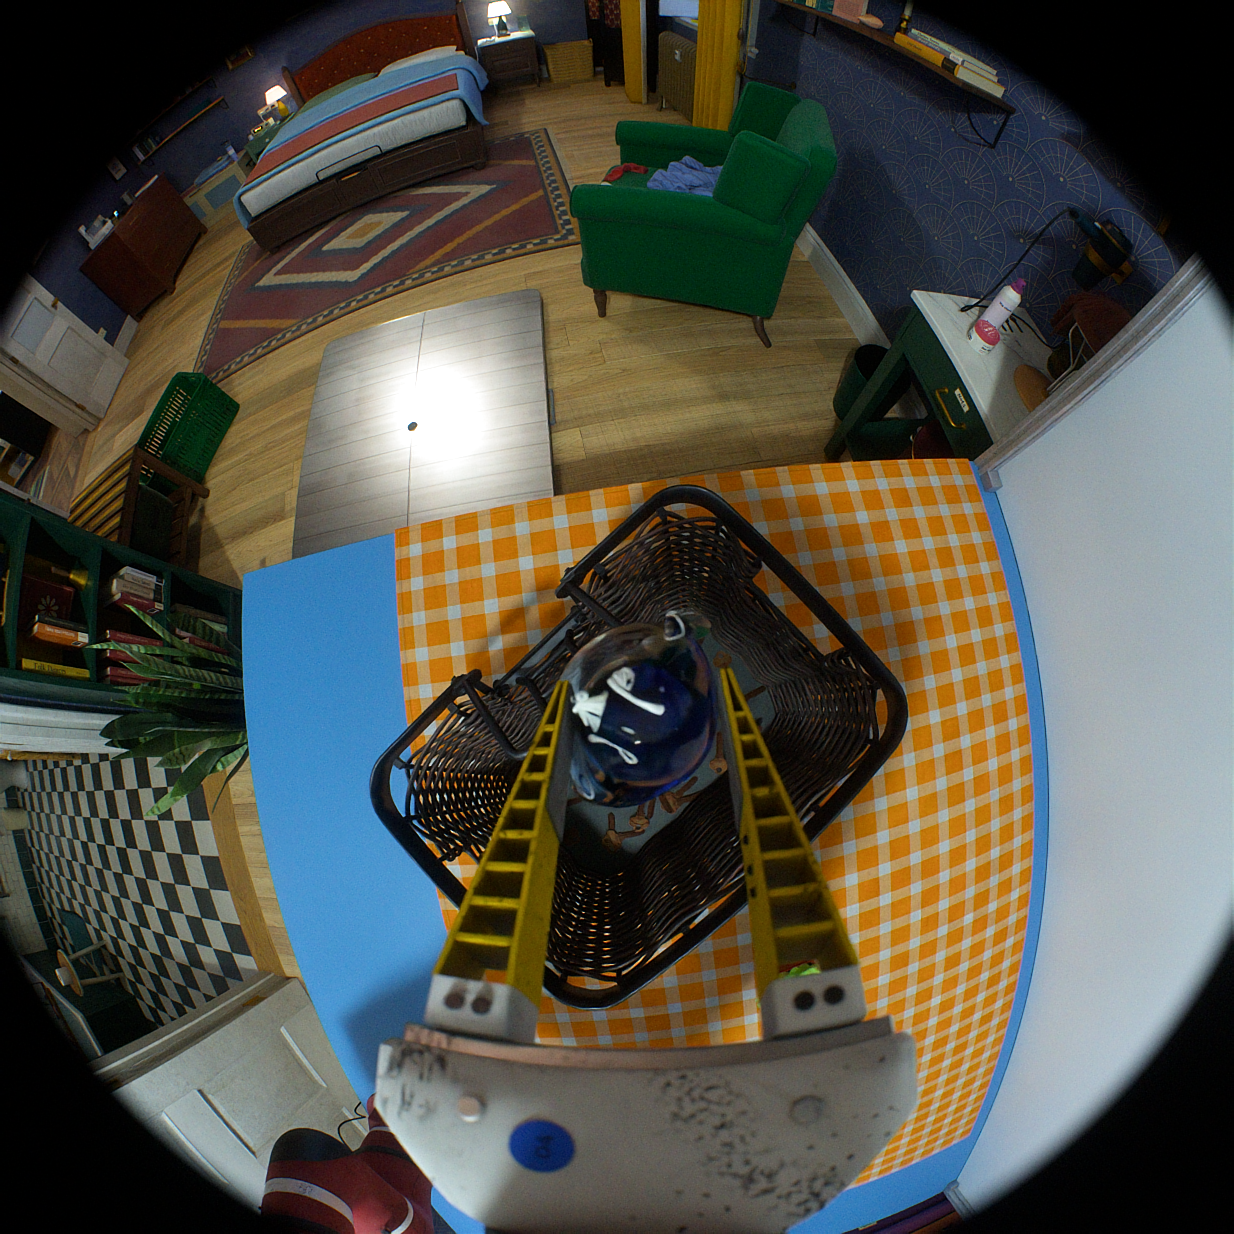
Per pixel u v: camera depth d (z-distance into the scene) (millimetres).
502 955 99
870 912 571
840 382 1593
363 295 1775
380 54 1477
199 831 1408
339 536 1503
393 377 1606
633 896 500
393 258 1813
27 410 1611
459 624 661
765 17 761
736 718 152
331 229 1929
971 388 722
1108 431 373
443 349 1618
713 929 351
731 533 443
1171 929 221
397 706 647
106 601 904
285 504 1607
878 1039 61
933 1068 496
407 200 1920
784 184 863
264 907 1356
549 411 1607
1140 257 317
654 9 1255
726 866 417
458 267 1764
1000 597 636
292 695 656
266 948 1321
